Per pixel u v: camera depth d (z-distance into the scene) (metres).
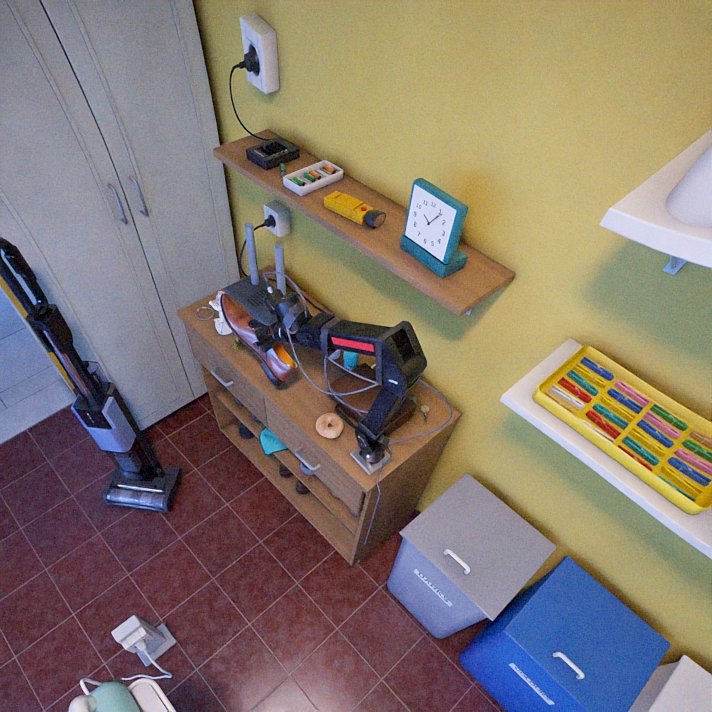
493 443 1.349
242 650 1.717
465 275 0.956
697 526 0.742
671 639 1.258
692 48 0.667
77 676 1.650
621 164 0.733
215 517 1.989
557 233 0.851
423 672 1.701
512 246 0.937
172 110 1.298
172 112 1.301
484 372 1.211
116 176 1.305
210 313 1.534
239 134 1.377
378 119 0.994
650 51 0.685
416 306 1.256
